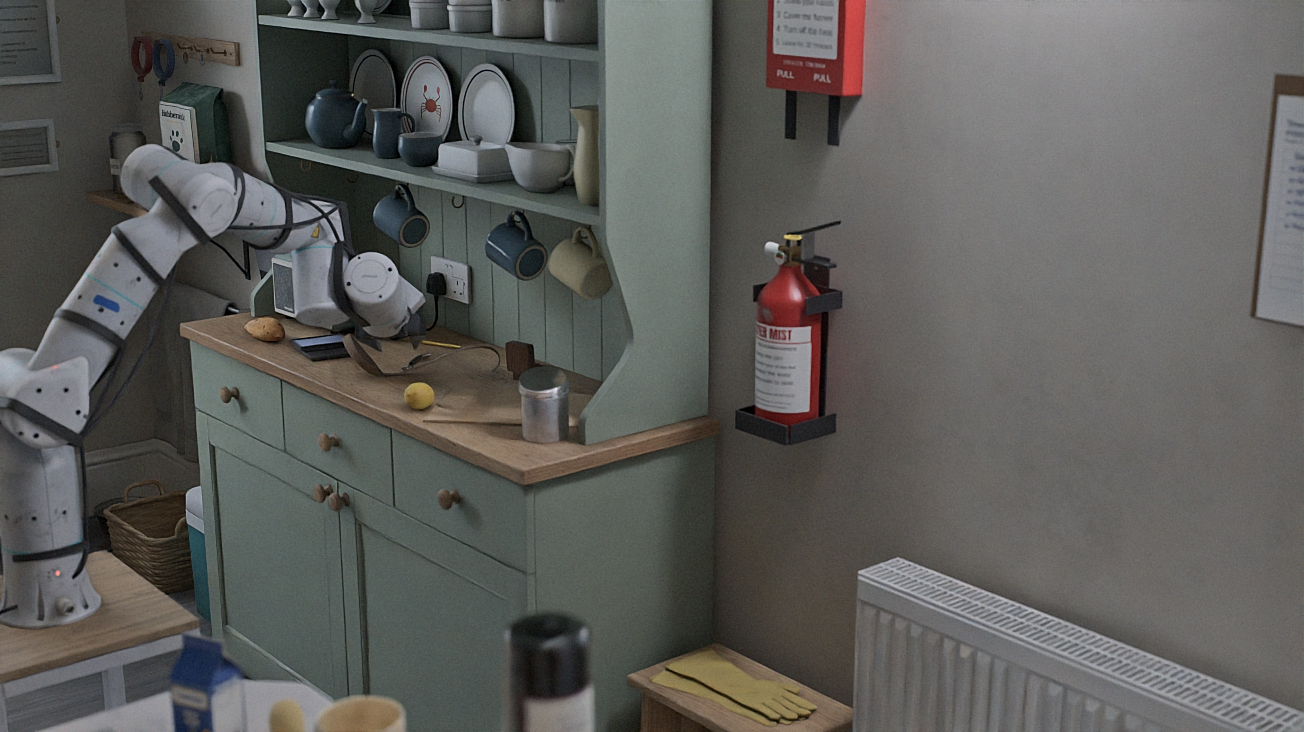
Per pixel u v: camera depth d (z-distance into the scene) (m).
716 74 2.963
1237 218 2.229
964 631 2.553
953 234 2.609
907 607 2.637
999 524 2.639
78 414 2.542
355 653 3.423
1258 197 2.200
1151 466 2.401
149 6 4.715
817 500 2.952
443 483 3.037
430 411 3.111
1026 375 2.547
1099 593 2.512
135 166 2.639
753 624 3.146
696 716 2.884
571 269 2.965
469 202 3.573
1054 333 2.493
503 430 3.013
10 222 4.757
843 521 2.910
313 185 3.867
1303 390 2.198
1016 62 2.461
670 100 2.889
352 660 3.439
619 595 3.027
